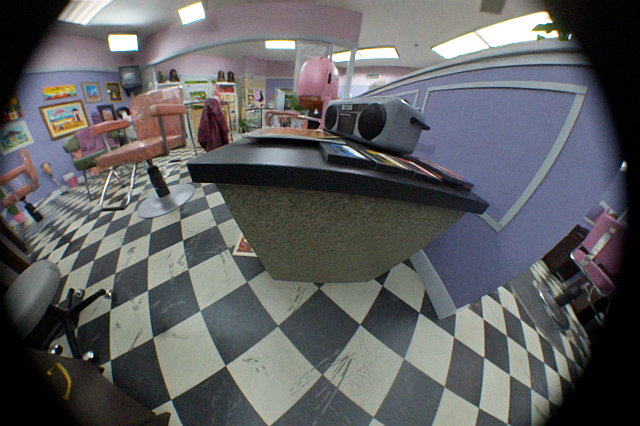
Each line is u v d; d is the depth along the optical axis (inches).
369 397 8.50
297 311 18.01
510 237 8.37
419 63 89.17
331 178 5.93
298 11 49.96
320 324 16.68
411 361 11.44
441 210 8.43
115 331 7.12
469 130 13.75
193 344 11.16
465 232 15.51
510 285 17.75
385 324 16.53
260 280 21.35
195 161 5.47
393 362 11.79
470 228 14.67
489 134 10.52
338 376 10.96
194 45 56.31
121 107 52.95
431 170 8.55
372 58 113.87
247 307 17.33
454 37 34.49
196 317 14.16
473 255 13.49
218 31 53.61
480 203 6.56
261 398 8.14
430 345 12.72
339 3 42.74
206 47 61.43
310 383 10.22
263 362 11.71
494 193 10.92
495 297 16.48
